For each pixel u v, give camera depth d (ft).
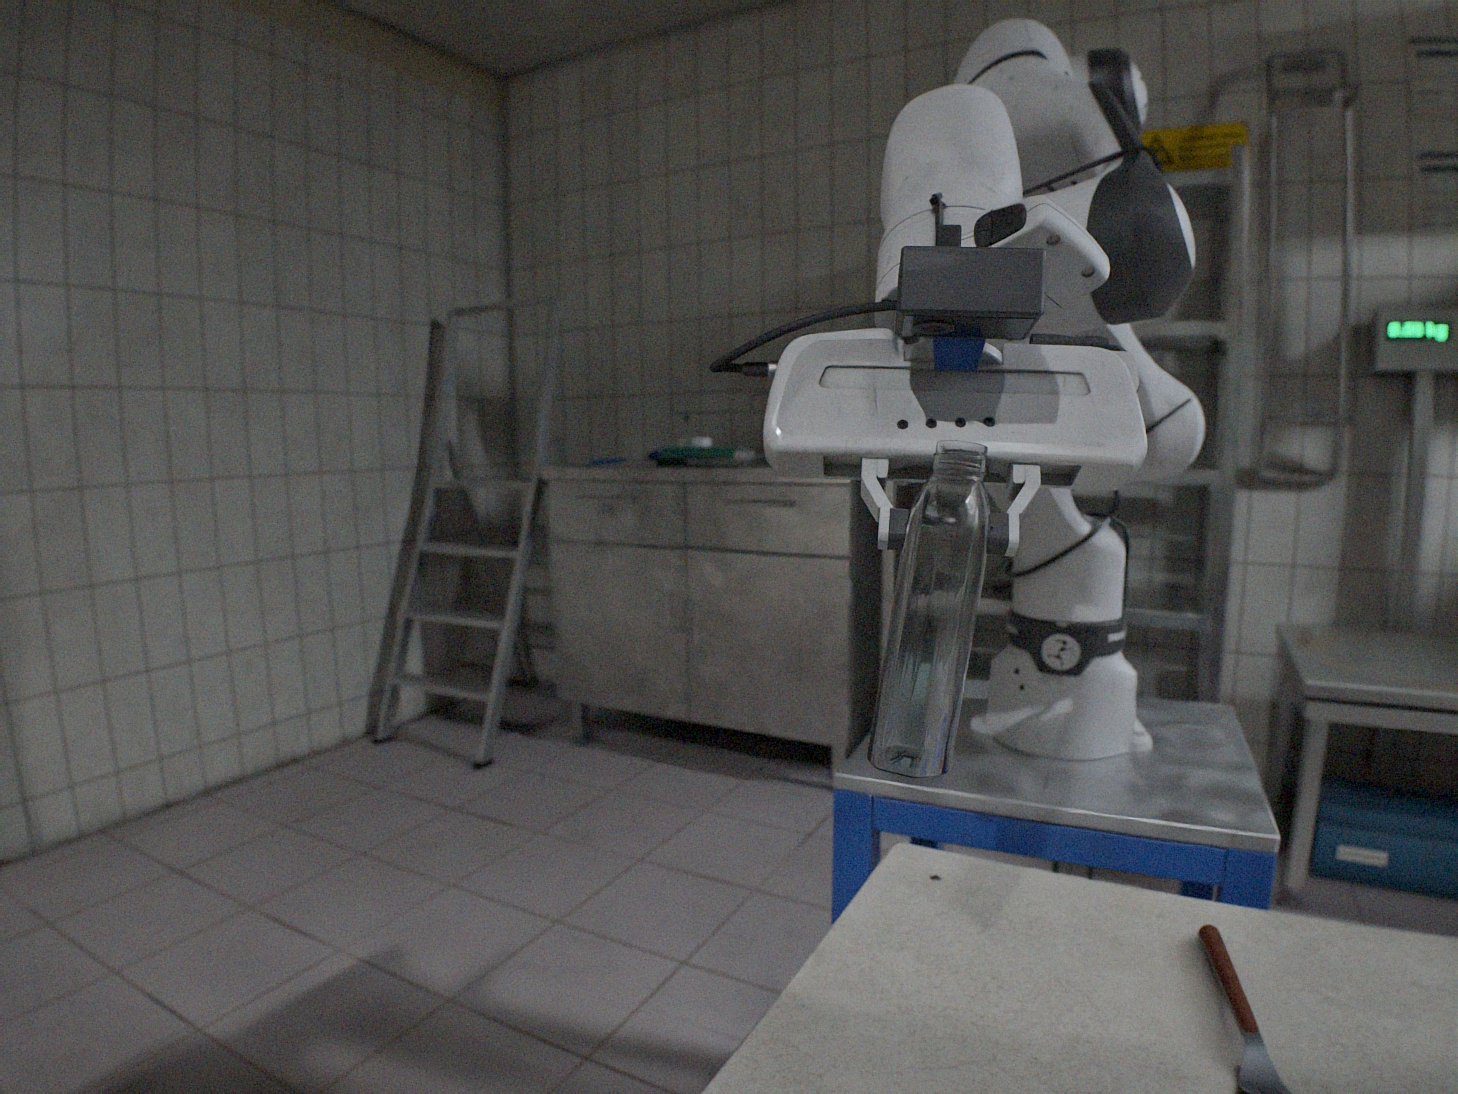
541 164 10.230
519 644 11.020
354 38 8.387
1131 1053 1.515
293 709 8.466
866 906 2.078
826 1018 1.661
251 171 7.586
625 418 10.173
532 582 11.234
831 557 7.252
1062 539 2.753
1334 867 5.820
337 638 8.891
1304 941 1.830
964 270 1.277
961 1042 1.575
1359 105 6.335
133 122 6.560
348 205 8.581
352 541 8.982
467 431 10.331
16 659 6.154
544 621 11.232
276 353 8.028
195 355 7.310
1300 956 1.774
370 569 9.212
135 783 7.055
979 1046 1.561
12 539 6.084
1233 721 3.139
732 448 7.769
